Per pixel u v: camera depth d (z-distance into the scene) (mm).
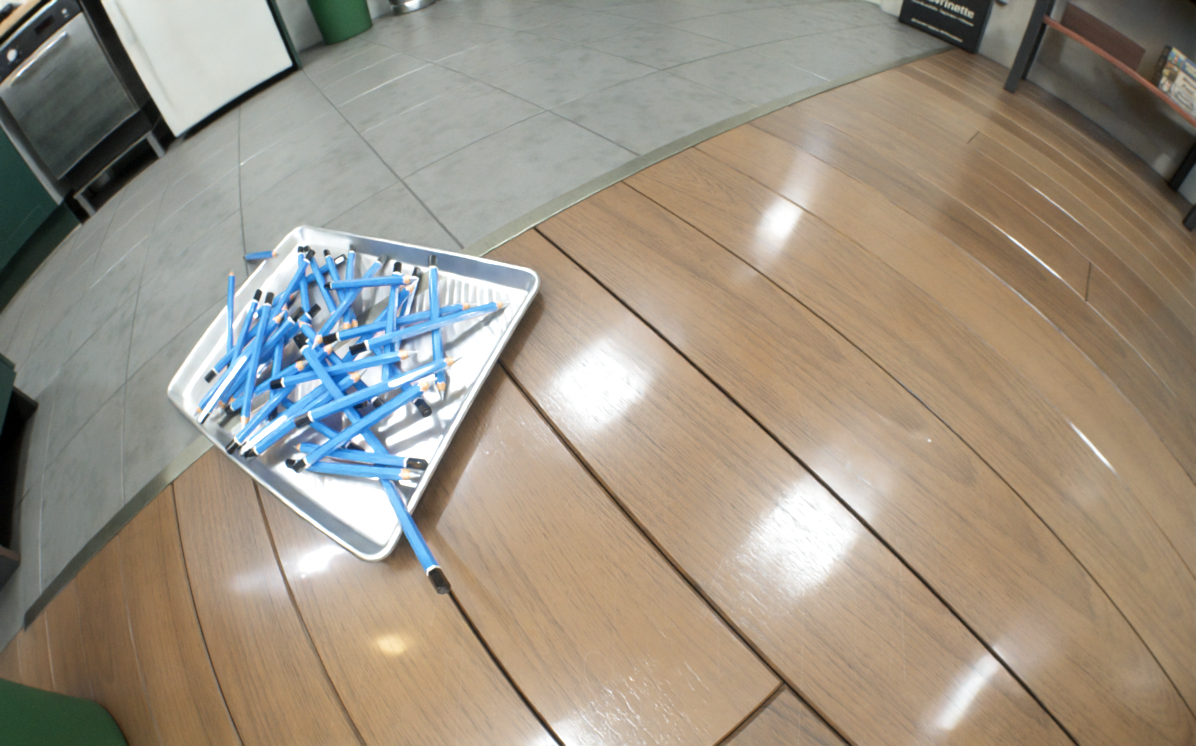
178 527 342
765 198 549
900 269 467
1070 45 810
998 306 427
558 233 529
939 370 387
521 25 1151
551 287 479
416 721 250
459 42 1108
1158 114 628
